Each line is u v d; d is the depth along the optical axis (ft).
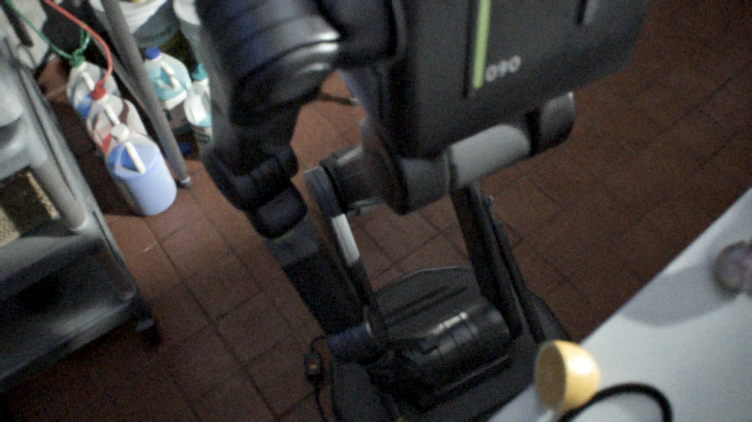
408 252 5.956
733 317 2.048
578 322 5.453
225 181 2.524
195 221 6.297
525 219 6.085
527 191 6.270
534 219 6.079
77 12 6.655
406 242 6.018
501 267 4.124
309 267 2.850
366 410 4.293
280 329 5.583
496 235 4.167
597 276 5.694
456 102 1.922
